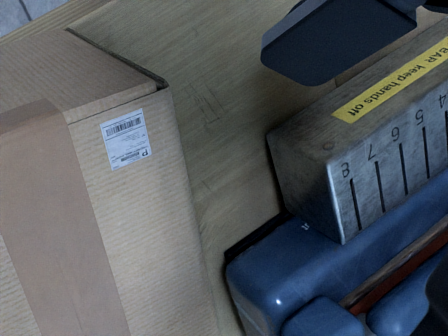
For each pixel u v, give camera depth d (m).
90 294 0.219
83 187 0.204
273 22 0.355
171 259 0.236
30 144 0.189
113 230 0.217
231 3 0.334
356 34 0.157
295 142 0.356
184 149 0.352
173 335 0.251
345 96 0.381
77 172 0.201
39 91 0.214
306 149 0.348
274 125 0.384
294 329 0.346
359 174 0.351
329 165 0.335
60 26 0.291
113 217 0.215
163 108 0.210
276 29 0.165
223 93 0.353
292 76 0.175
